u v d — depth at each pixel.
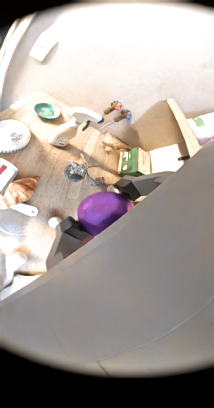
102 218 0.060
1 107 0.253
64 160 0.361
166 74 0.216
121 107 0.407
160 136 0.608
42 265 0.214
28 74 0.144
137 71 0.214
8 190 0.164
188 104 0.348
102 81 0.258
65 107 0.356
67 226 0.060
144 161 0.582
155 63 0.173
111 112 0.410
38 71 0.148
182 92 0.290
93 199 0.067
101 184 0.470
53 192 0.316
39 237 0.245
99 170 0.491
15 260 0.146
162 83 0.261
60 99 0.323
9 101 0.240
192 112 0.390
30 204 0.250
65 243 0.052
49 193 0.304
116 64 0.182
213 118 0.273
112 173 0.555
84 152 0.436
